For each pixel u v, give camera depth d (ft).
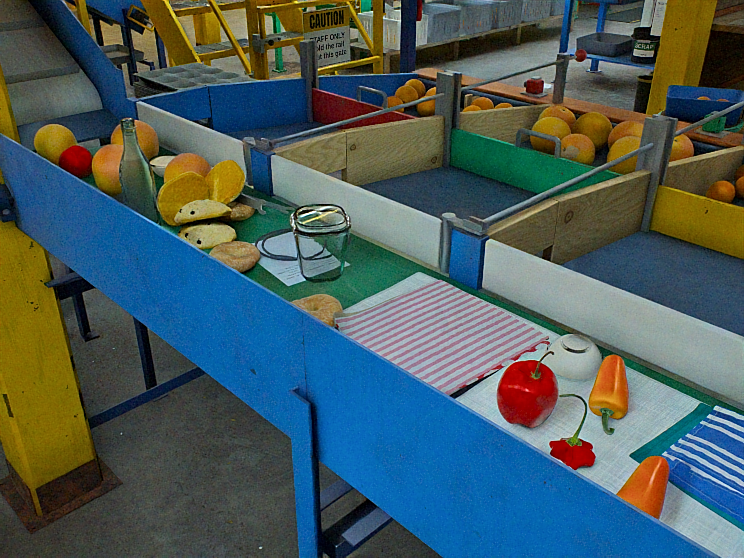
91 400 8.365
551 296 3.595
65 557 6.461
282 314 3.239
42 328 6.198
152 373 8.361
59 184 4.732
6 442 6.773
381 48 12.684
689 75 13.213
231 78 8.726
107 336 9.520
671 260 4.706
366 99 7.988
